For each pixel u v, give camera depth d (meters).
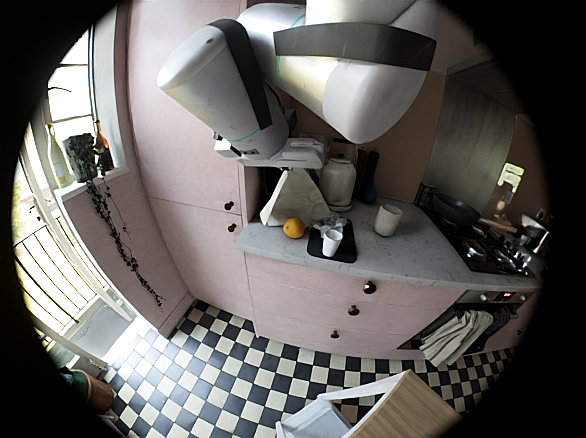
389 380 0.223
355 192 0.860
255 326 0.850
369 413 0.157
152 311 0.754
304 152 0.281
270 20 0.090
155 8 0.218
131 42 0.294
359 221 0.616
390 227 0.492
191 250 0.771
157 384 0.563
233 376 0.719
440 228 0.579
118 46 0.277
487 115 0.425
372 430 0.118
